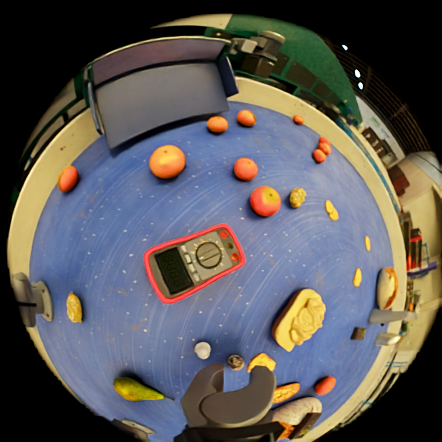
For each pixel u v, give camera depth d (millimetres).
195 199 245
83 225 174
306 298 211
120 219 201
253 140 339
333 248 302
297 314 198
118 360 124
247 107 419
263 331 208
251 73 337
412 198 3002
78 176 187
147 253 159
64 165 161
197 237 188
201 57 148
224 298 211
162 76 154
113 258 181
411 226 3338
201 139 294
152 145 258
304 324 183
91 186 195
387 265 434
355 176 527
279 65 354
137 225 207
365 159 494
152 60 90
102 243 181
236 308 211
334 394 160
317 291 256
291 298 229
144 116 206
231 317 204
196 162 269
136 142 251
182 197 240
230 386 159
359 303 288
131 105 166
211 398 53
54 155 101
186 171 257
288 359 198
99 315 143
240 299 216
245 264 235
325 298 257
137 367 132
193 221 233
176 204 234
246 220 258
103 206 196
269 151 340
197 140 290
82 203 181
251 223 259
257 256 244
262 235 258
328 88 637
